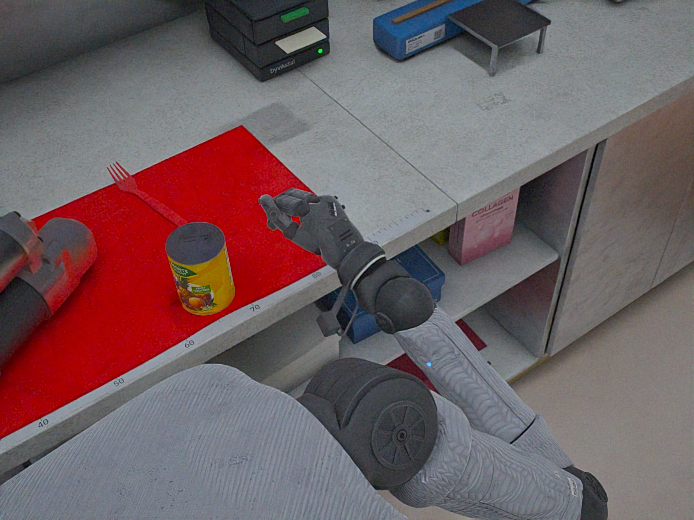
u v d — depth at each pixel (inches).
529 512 32.55
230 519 24.04
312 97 56.23
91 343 42.47
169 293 44.61
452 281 65.07
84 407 39.93
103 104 56.33
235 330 43.30
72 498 25.44
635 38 59.98
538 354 76.57
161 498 24.96
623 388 80.52
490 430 36.85
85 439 27.46
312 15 56.44
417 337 37.30
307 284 44.84
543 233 67.38
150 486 25.36
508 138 52.72
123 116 55.36
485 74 57.48
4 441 38.72
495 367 76.43
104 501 25.17
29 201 49.93
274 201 39.57
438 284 61.84
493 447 31.45
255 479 24.76
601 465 75.02
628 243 71.31
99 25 59.98
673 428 77.39
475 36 56.53
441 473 28.87
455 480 29.23
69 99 56.82
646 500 72.63
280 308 44.50
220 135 53.65
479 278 65.21
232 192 49.93
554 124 53.55
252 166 51.49
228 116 55.05
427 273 61.60
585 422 78.08
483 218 63.38
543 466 33.63
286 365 55.87
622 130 58.19
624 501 72.62
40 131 54.51
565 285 69.61
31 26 57.01
